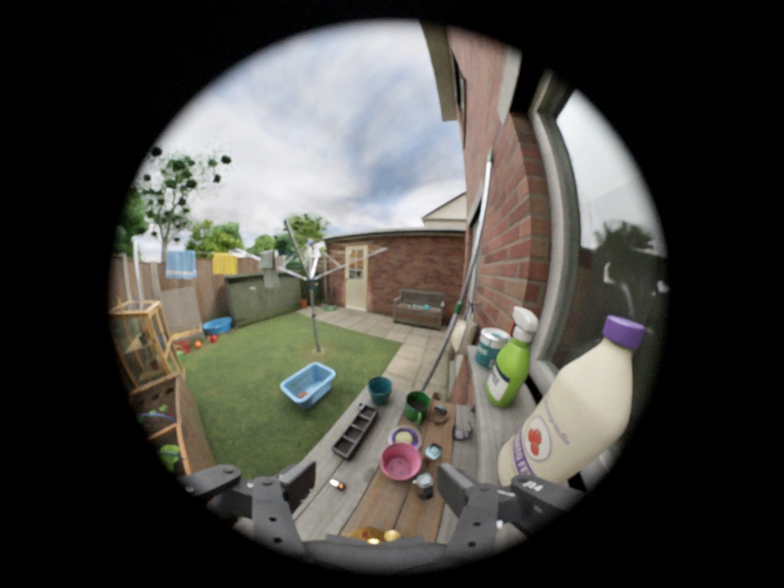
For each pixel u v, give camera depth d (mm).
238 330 2346
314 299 4711
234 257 1699
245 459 419
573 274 231
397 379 1705
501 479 71
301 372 1353
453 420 435
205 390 782
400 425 431
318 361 1926
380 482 222
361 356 2177
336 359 2035
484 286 853
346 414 464
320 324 3277
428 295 3640
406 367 1954
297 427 883
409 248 3596
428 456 270
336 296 4887
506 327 459
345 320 3654
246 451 483
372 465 275
